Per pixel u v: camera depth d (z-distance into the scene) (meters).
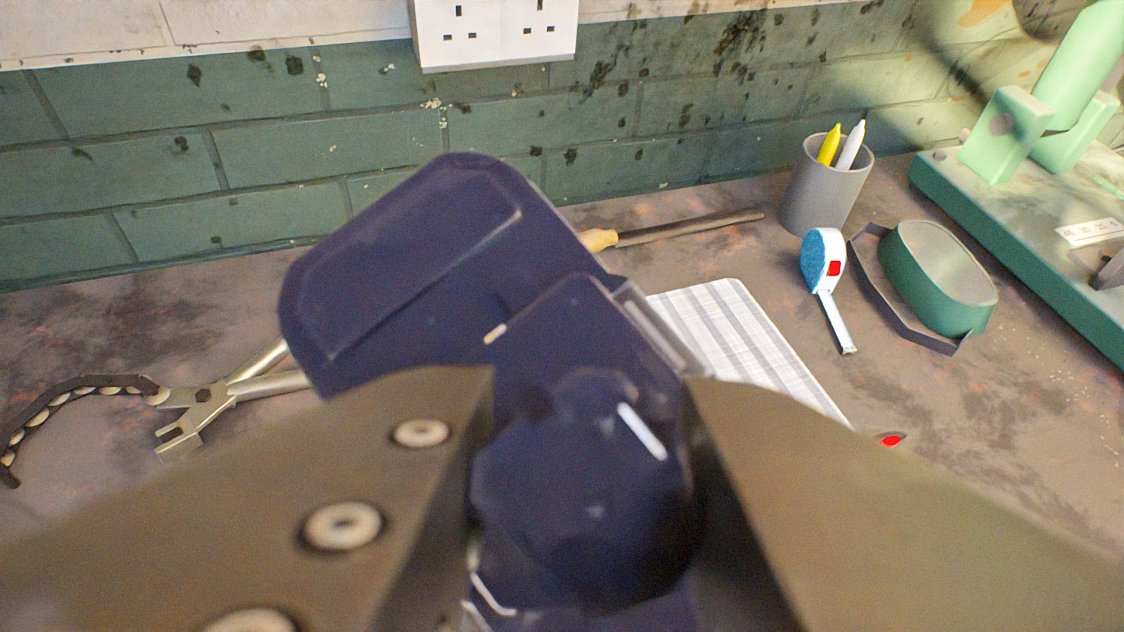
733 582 0.066
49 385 0.585
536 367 0.137
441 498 0.068
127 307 0.653
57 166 0.593
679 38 0.697
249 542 0.054
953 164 0.829
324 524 0.056
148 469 0.536
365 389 0.092
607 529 0.079
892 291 0.735
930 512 0.063
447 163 0.162
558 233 0.156
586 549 0.079
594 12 0.646
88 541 0.054
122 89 0.564
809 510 0.063
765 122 0.822
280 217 0.704
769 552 0.055
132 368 0.603
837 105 0.839
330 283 0.152
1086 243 0.734
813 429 0.083
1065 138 0.799
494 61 0.601
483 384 0.096
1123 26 0.677
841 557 0.055
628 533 0.079
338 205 0.715
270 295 0.675
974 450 0.597
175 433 0.548
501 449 0.083
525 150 0.740
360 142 0.669
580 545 0.079
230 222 0.689
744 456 0.074
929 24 0.790
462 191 0.157
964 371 0.661
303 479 0.065
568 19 0.594
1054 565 0.055
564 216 0.791
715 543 0.075
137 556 0.052
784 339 0.673
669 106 0.758
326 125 0.645
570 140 0.749
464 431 0.080
